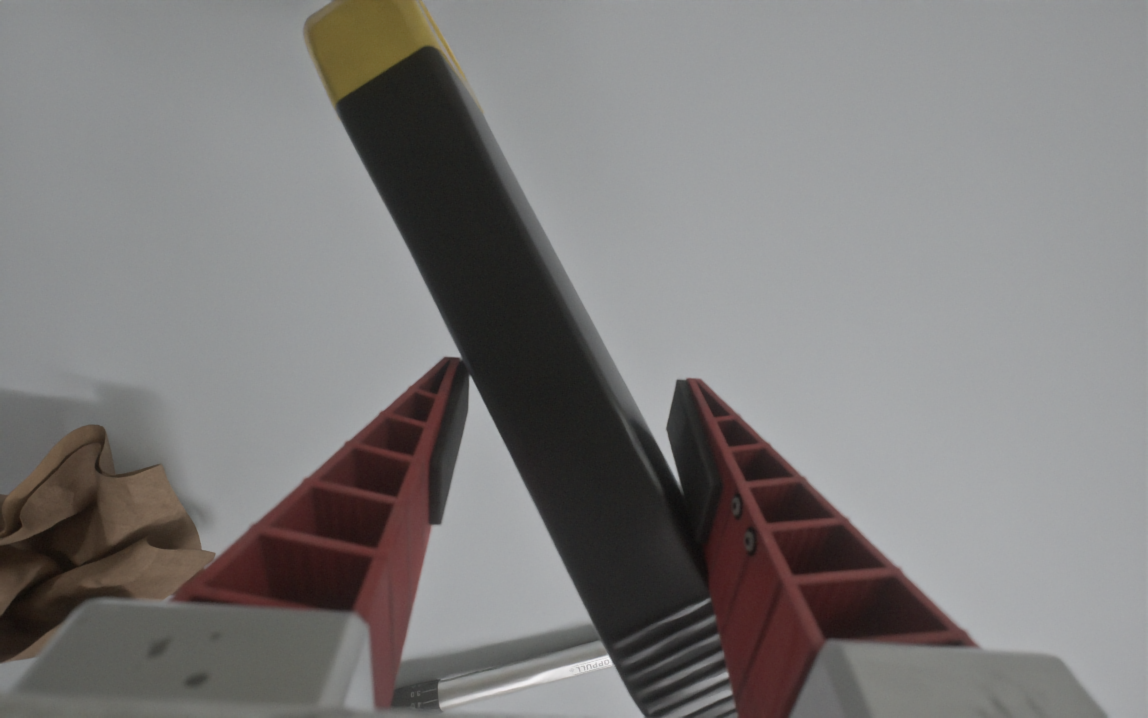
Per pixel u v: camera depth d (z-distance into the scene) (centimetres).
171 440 31.6
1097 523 38.1
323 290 30.0
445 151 10.9
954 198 31.3
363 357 31.2
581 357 10.2
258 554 6.9
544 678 35.8
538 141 28.9
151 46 26.4
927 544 37.5
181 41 26.4
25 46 26.0
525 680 35.6
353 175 28.6
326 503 7.8
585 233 30.3
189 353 30.4
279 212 28.8
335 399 31.7
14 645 29.1
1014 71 29.7
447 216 10.8
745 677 7.9
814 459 35.1
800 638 6.5
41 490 28.4
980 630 39.8
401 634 7.9
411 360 31.5
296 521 7.5
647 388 33.0
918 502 36.6
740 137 29.6
